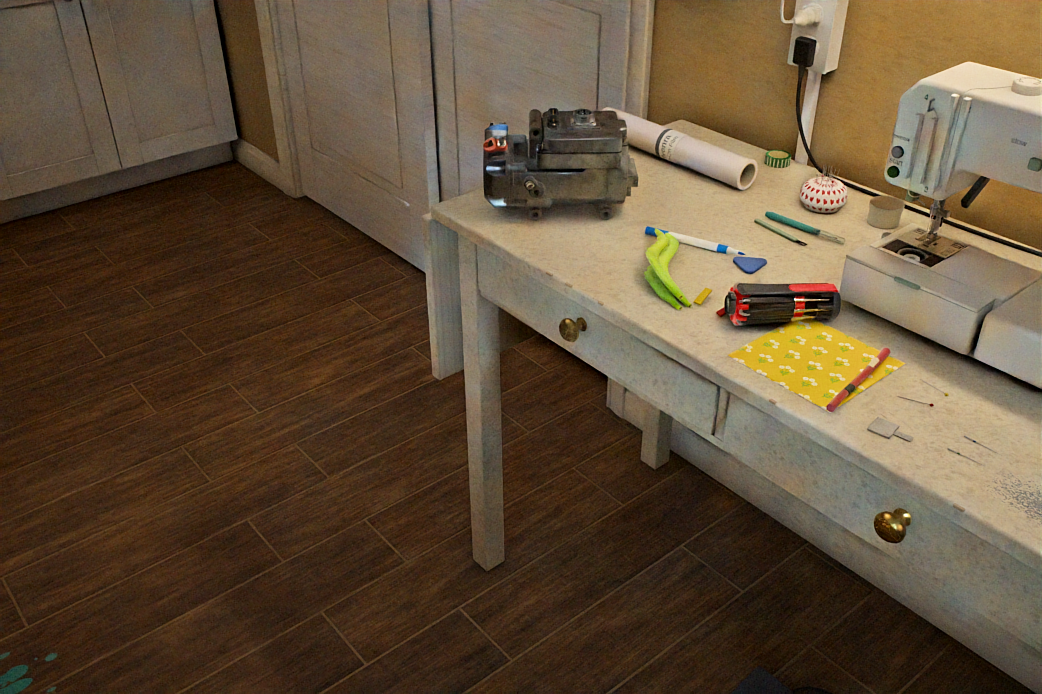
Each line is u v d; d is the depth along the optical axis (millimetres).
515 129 2294
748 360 1121
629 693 1622
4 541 1928
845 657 1680
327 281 2771
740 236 1378
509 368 2406
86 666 1679
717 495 2019
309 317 2611
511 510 1987
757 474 1959
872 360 1103
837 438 1006
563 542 1912
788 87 1585
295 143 3143
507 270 1424
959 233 1380
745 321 1163
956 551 976
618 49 1939
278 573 1850
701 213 1440
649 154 1626
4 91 2875
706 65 1700
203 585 1827
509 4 2151
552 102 2156
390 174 2741
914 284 1115
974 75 1073
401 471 2090
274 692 1630
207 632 1736
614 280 1278
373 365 2422
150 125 3191
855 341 1151
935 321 1113
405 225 2775
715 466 2045
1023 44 1281
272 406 2287
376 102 2660
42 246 2961
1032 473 957
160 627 1747
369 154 2794
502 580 1832
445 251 1537
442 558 1878
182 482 2067
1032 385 1078
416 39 2398
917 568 1030
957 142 1049
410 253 2811
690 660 1676
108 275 2810
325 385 2353
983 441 998
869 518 1050
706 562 1864
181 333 2551
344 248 2936
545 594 1801
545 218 1431
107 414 2265
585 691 1626
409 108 2536
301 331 2554
